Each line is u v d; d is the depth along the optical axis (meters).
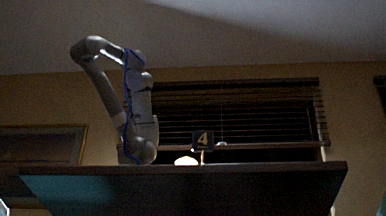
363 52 3.090
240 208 1.297
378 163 2.633
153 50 3.149
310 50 3.097
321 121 2.868
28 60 3.267
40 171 1.171
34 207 2.626
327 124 2.849
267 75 3.159
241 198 1.240
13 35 3.054
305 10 2.800
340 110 2.909
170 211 1.330
